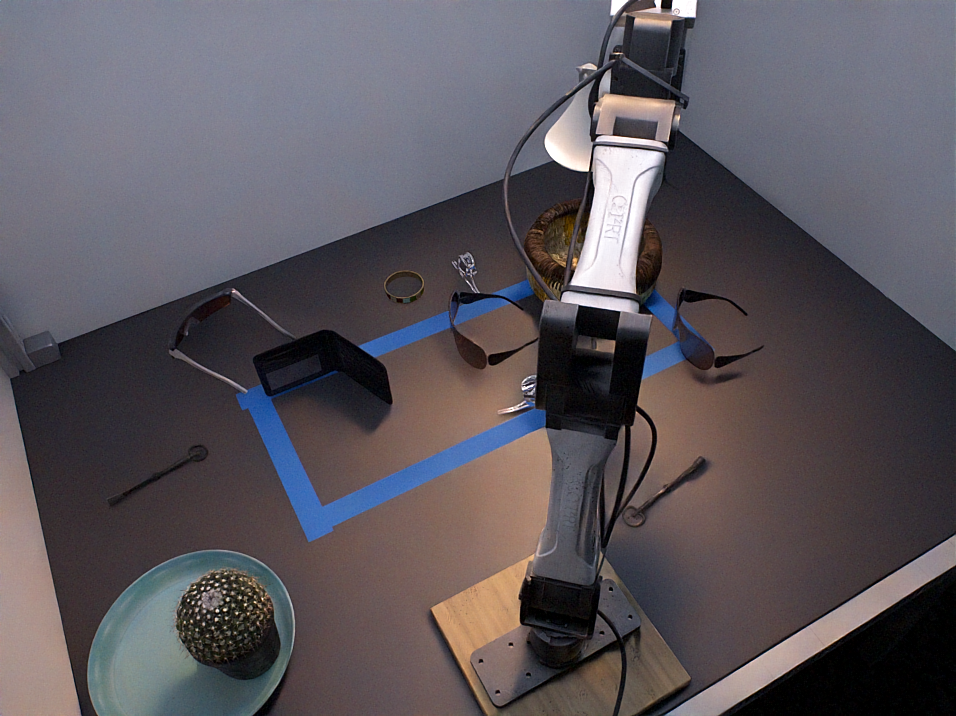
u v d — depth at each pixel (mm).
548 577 851
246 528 1099
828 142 1310
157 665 977
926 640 1754
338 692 955
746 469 1128
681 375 1240
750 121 1451
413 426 1198
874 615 992
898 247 1268
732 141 1515
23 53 1025
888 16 1127
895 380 1217
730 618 993
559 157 1086
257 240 1387
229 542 1087
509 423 1194
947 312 1234
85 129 1125
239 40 1145
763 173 1474
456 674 963
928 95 1120
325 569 1056
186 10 1084
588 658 951
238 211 1331
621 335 667
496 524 1088
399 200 1479
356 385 1252
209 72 1155
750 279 1366
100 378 1282
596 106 781
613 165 737
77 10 1022
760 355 1259
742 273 1376
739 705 960
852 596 1006
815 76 1282
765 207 1483
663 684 930
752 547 1052
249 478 1151
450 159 1472
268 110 1237
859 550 1044
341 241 1469
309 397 1240
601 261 697
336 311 1356
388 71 1291
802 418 1180
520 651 950
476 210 1510
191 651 875
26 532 1039
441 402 1224
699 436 1167
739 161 1519
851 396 1202
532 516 1094
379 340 1310
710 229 1451
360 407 1224
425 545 1073
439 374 1260
